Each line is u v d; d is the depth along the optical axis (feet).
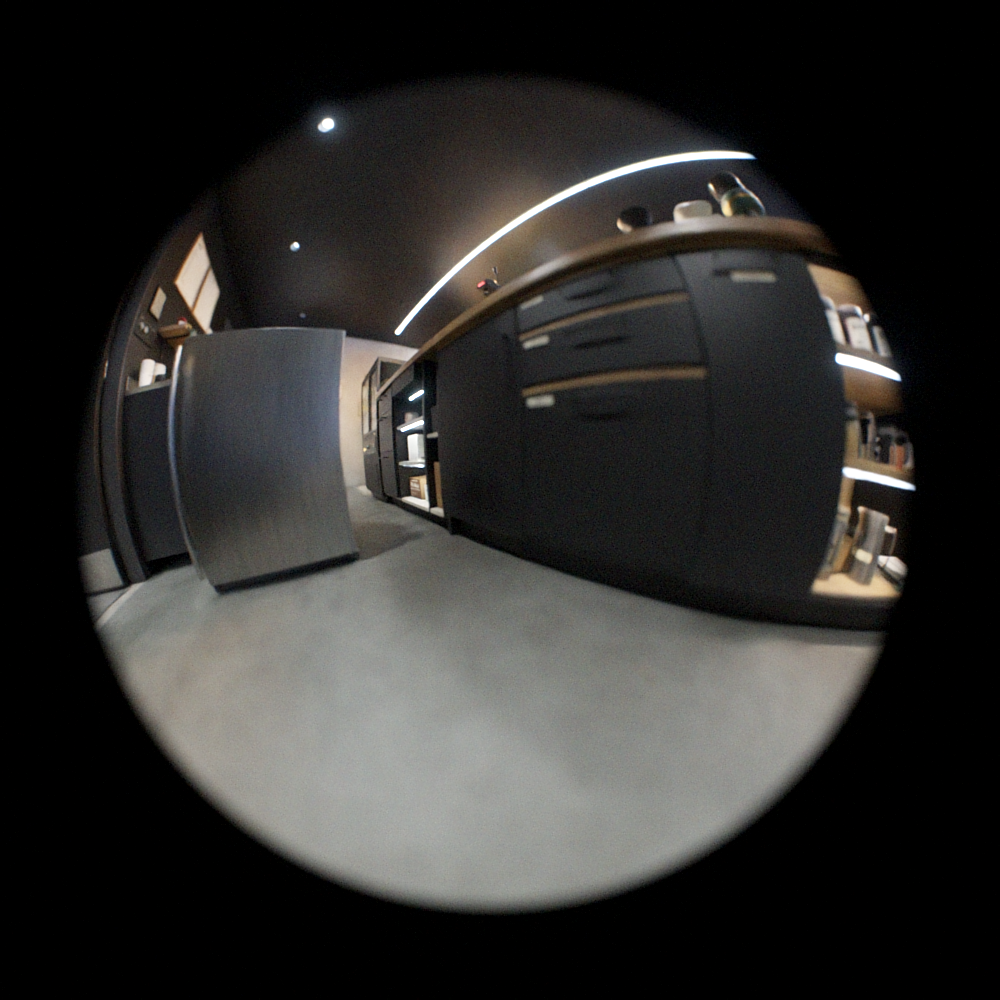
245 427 1.056
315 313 4.594
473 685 0.808
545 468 1.650
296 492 1.534
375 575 1.850
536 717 0.605
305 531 1.622
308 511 1.640
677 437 0.923
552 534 1.700
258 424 1.153
